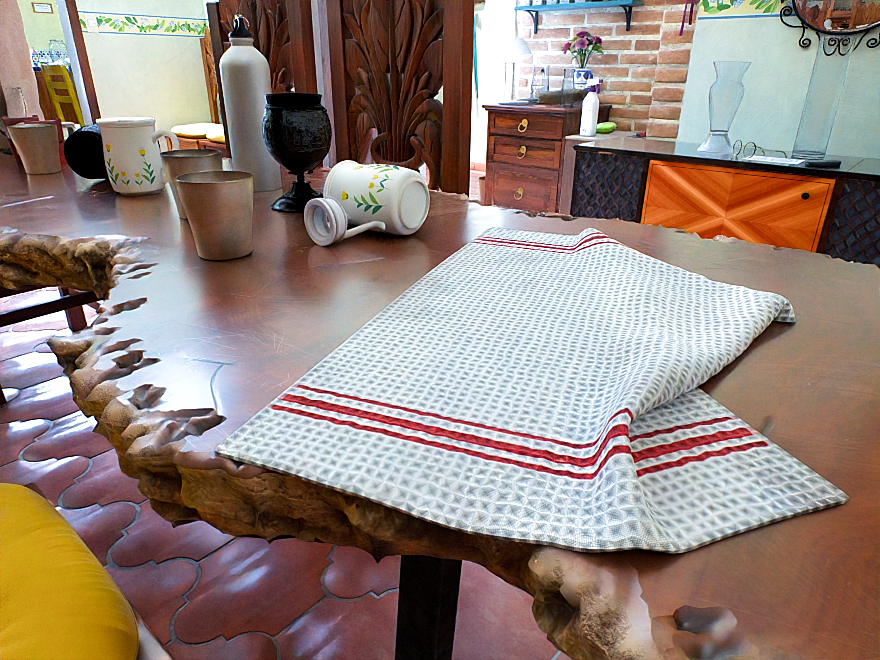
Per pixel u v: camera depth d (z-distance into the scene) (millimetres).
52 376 2001
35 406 1828
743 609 247
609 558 274
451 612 449
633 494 283
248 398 398
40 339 2266
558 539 279
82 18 4009
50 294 2702
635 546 265
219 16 1812
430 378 420
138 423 373
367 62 1491
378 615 1146
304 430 360
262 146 1008
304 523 366
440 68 1339
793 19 2223
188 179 679
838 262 689
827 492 311
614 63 3589
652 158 2267
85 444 1649
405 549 360
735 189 2118
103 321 519
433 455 338
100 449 1628
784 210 2038
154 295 572
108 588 575
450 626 454
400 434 357
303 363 445
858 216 1910
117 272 640
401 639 470
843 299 579
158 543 1312
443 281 608
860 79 2150
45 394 1894
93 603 548
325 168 1281
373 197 731
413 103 1425
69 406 1829
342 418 372
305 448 343
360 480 319
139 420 376
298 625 1124
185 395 401
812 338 495
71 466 1559
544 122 3436
